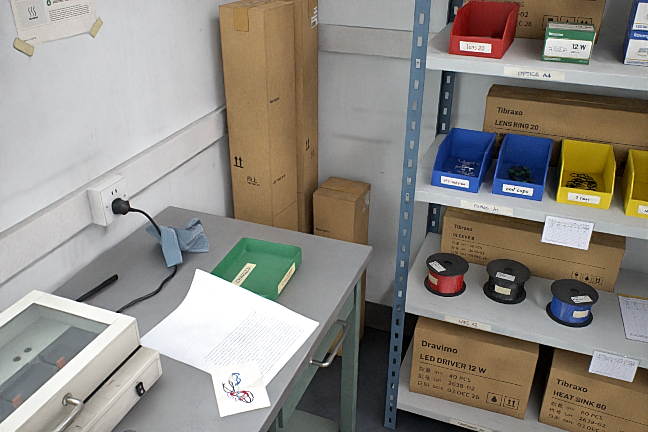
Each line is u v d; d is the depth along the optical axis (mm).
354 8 1861
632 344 1560
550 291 1765
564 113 1594
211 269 1355
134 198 1503
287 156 1836
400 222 1590
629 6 1590
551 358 1843
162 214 1583
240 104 1721
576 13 1480
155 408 990
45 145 1204
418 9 1330
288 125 1798
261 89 1662
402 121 1969
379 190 2116
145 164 1479
